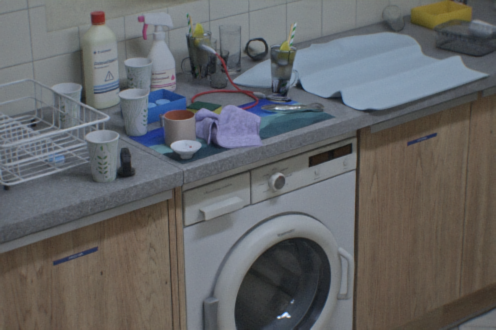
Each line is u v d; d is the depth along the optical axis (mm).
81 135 3256
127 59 3588
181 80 3658
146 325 3160
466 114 3711
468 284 3973
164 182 3004
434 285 3863
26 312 2911
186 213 3137
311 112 3388
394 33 4008
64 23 3427
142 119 3226
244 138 3203
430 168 3681
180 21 3667
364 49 3894
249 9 3819
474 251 3941
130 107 3203
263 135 3233
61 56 3445
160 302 3166
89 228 2954
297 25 3964
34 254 2876
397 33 4068
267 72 3671
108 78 3418
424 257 3790
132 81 3465
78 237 2941
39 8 3356
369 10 4147
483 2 4404
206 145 3175
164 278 3150
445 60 3683
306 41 4001
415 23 4163
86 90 3437
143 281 3109
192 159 3090
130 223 3028
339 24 4079
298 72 3696
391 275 3716
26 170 3042
